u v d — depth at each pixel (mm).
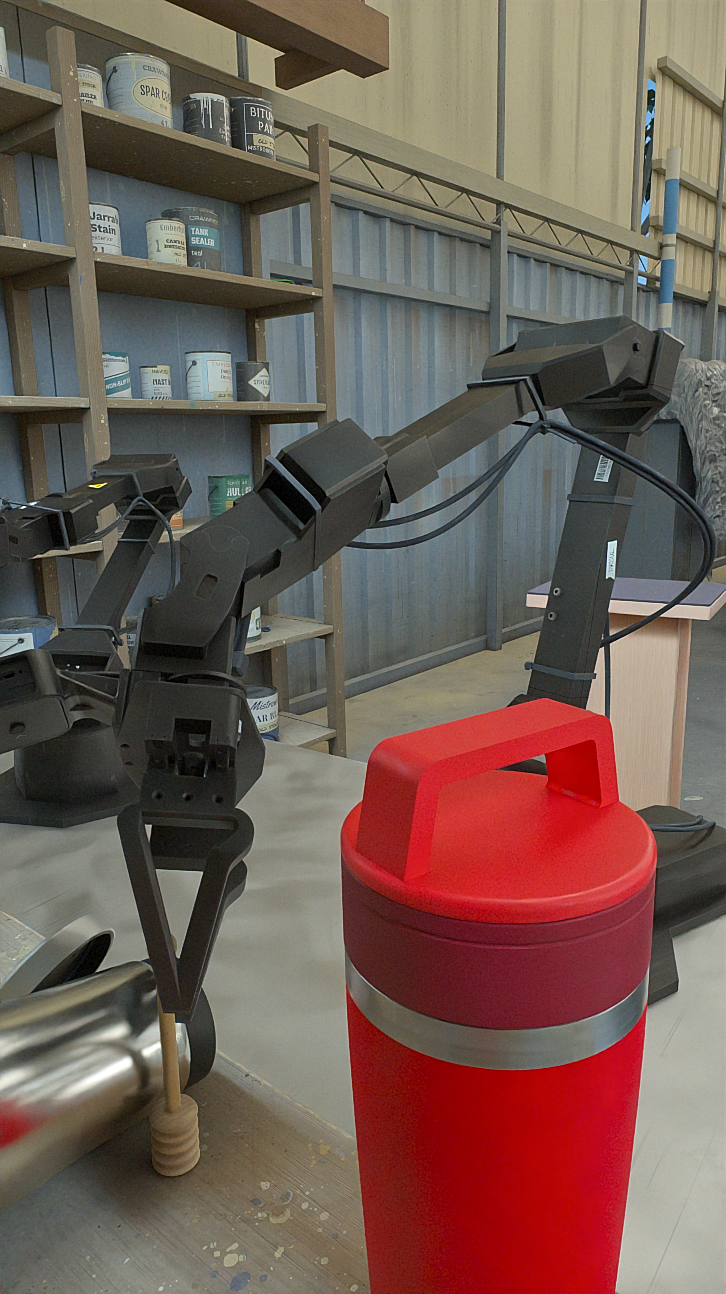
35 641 2314
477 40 4452
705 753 3357
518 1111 204
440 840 223
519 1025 199
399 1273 233
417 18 4091
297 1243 338
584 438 538
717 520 5523
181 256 2516
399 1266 233
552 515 5631
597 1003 203
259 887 760
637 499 5769
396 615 4522
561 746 226
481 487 4971
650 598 1645
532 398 532
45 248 2162
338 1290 319
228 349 3139
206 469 3135
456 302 4415
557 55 5053
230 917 713
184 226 2527
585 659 618
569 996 199
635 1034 217
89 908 732
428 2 4134
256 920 708
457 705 4032
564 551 636
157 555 3022
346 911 226
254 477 3292
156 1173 372
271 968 643
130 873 337
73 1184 367
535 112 4955
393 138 3786
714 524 5518
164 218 2469
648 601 1630
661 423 5572
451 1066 205
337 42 2783
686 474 5671
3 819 902
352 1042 234
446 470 4690
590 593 613
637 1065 222
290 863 802
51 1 2777
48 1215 353
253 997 609
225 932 691
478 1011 199
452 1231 217
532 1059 201
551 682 630
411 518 531
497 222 4520
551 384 538
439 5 4197
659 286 6183
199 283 2619
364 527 497
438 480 4598
